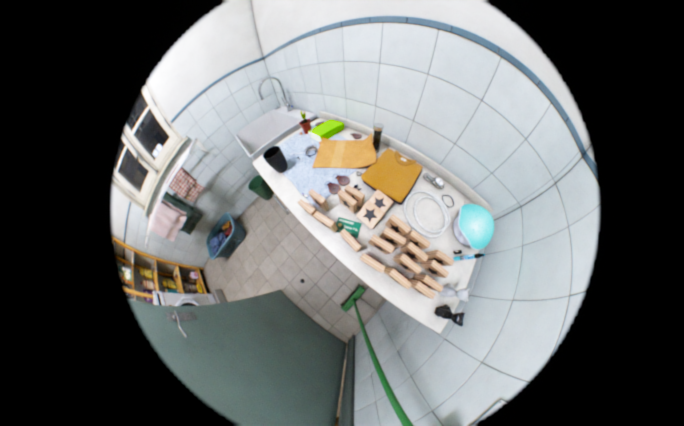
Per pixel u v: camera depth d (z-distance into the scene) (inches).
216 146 26.37
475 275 13.81
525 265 5.63
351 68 14.26
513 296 5.17
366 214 15.45
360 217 15.67
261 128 37.07
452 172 18.15
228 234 41.09
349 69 14.59
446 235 15.14
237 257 43.05
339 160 20.73
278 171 19.24
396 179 17.68
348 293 39.51
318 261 44.39
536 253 4.54
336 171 19.84
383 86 14.62
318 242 47.53
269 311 24.32
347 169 19.98
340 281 41.36
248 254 44.15
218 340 6.02
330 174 19.58
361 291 36.31
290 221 51.25
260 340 13.59
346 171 19.79
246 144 35.86
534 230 5.99
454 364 4.92
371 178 17.36
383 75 12.95
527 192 8.06
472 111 9.14
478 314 8.35
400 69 10.79
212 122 19.93
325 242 15.04
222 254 40.21
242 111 27.10
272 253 45.04
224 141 28.20
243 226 49.81
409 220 15.88
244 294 36.17
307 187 18.53
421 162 20.39
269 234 48.53
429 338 12.04
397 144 21.13
